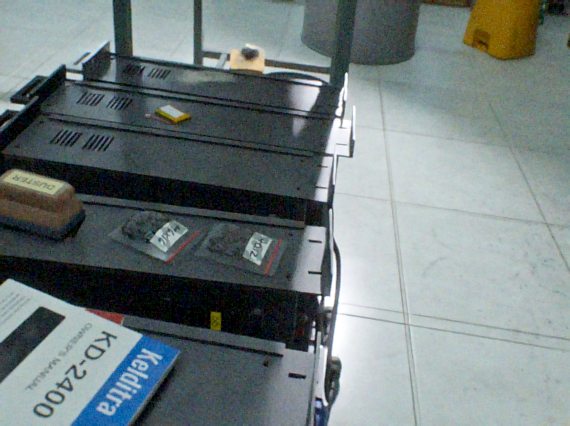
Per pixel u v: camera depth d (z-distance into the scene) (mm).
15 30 2919
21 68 2557
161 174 915
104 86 1149
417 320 1508
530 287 1658
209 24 3280
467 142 2367
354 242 1754
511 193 2070
